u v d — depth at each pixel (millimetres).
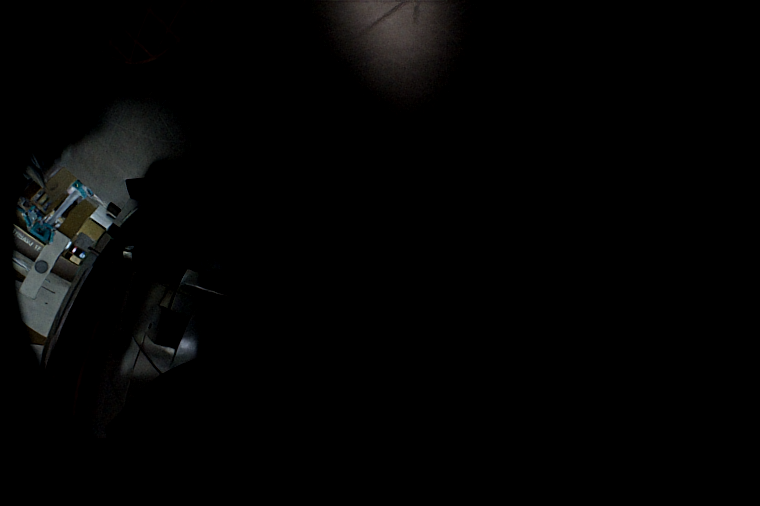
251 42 54
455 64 64
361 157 123
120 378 220
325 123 102
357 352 211
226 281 312
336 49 62
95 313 470
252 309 279
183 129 102
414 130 101
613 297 89
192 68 60
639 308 66
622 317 77
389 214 172
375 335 220
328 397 181
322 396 183
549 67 52
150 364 240
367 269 262
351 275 262
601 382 119
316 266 285
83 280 361
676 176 62
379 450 135
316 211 183
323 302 245
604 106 56
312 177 144
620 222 90
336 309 54
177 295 350
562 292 181
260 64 67
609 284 94
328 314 52
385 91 82
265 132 109
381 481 52
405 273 246
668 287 51
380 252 235
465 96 77
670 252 52
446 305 210
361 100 88
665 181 70
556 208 128
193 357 240
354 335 225
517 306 188
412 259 238
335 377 196
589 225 121
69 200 1238
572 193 112
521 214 143
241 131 108
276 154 126
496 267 221
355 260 265
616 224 93
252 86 79
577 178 100
